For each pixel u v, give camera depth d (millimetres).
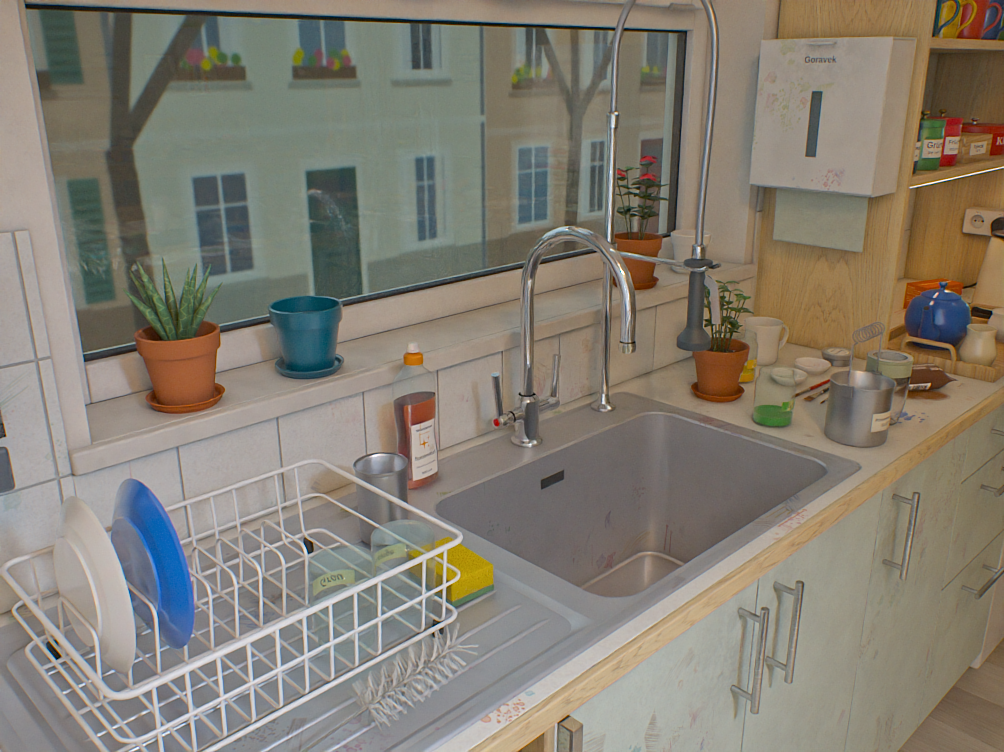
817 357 2026
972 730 2182
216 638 1043
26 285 1015
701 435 1653
